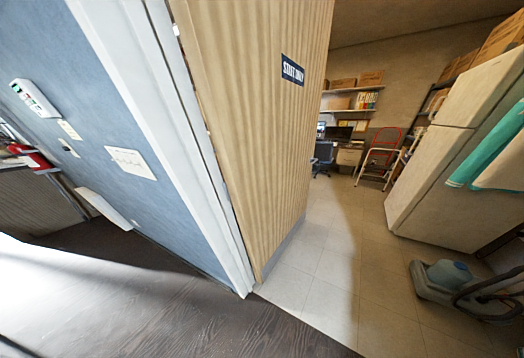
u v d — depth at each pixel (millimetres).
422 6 1438
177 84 299
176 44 279
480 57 1222
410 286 1002
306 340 764
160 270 1132
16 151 1143
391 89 2268
